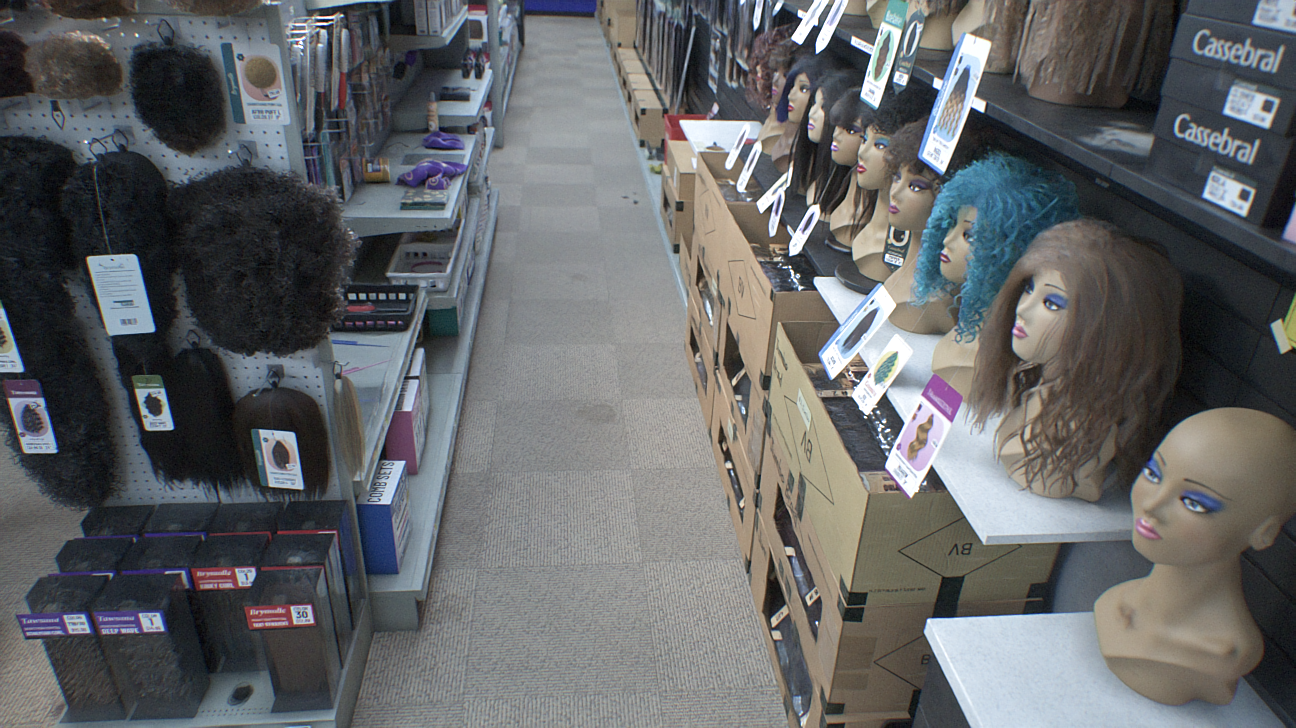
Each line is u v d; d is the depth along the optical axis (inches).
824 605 75.05
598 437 131.66
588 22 548.17
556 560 107.12
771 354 95.10
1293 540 47.57
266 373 78.95
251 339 71.97
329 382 79.82
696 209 142.69
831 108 90.30
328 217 70.99
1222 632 45.65
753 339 101.00
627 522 114.16
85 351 72.58
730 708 88.65
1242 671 45.56
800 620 82.64
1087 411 55.20
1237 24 36.19
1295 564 47.28
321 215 70.72
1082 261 51.12
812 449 77.90
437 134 160.24
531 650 94.30
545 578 104.24
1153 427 54.37
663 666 93.11
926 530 66.44
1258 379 49.67
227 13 60.57
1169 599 47.09
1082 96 55.68
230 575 77.42
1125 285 50.21
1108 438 54.35
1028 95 58.82
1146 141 48.09
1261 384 49.46
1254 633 45.30
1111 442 54.46
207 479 82.06
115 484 82.81
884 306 76.94
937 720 54.32
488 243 185.45
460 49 203.53
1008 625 53.85
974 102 57.95
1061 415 52.59
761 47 125.24
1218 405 52.72
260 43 66.10
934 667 54.69
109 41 65.02
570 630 97.08
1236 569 45.78
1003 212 61.40
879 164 81.80
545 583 103.49
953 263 64.56
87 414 73.82
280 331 72.59
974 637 52.84
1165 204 39.90
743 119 187.99
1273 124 34.45
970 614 71.06
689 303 151.46
